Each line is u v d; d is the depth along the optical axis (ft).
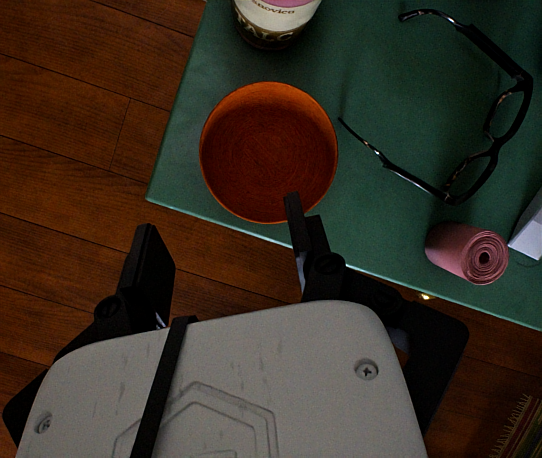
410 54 1.181
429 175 1.259
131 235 3.622
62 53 3.266
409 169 1.249
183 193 1.190
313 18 1.133
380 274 1.306
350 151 1.218
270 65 1.146
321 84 1.171
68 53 3.272
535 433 4.559
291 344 0.302
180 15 3.311
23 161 3.397
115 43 3.298
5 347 3.691
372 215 1.264
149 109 3.432
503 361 4.314
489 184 1.287
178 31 3.334
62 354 0.413
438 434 4.405
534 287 1.380
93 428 0.280
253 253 3.774
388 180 1.248
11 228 3.493
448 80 1.208
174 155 1.166
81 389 0.309
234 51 1.128
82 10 3.218
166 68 3.382
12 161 3.387
